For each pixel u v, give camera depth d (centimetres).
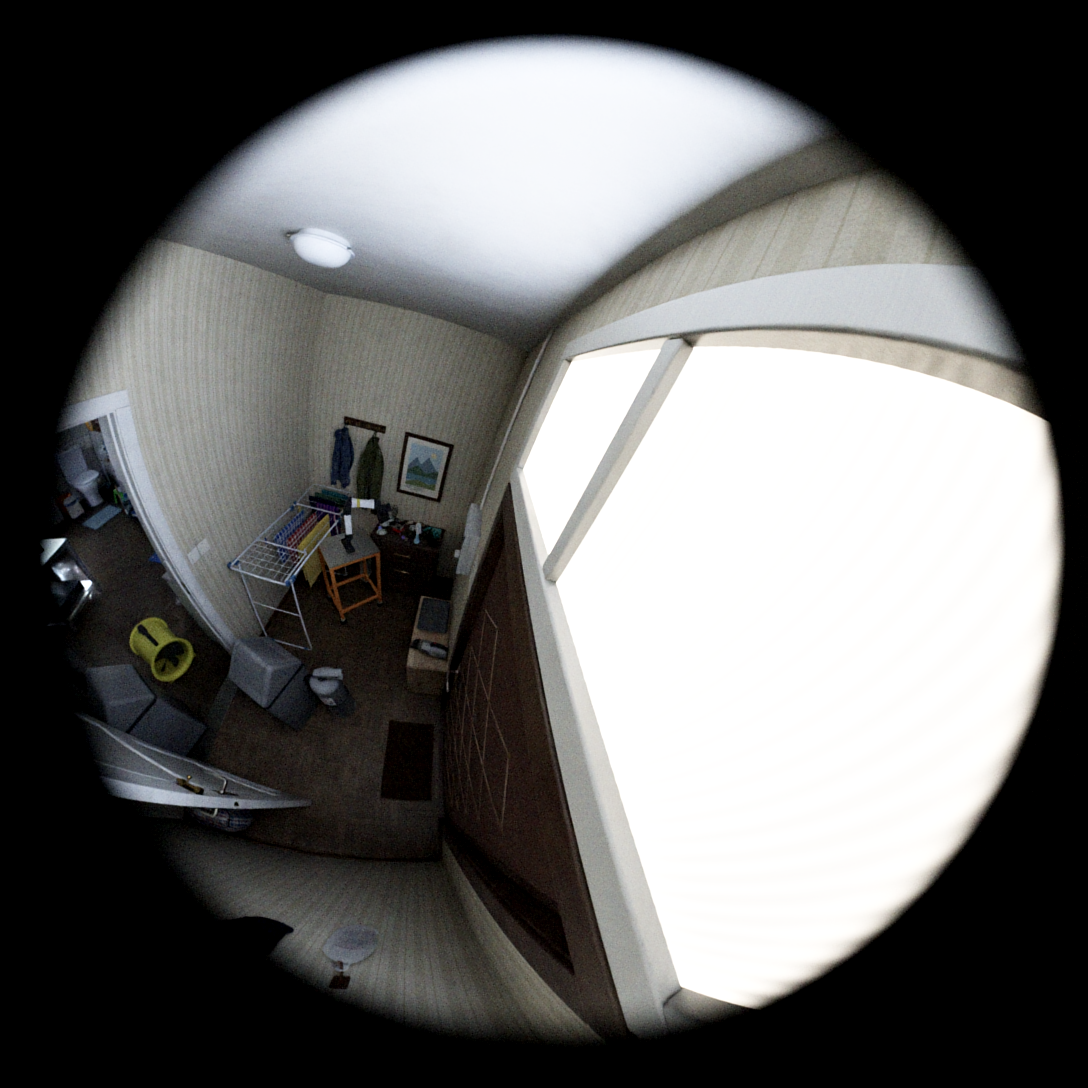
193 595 62.0
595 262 31.6
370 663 174.7
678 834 7.8
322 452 169.0
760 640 8.9
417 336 138.6
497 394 182.4
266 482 118.9
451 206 21.3
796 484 8.6
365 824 80.6
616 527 21.6
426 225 27.5
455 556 137.8
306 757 92.6
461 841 53.5
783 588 8.5
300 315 84.9
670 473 16.8
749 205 8.2
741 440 11.7
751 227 9.2
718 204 10.0
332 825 69.1
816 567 7.3
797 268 7.1
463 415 187.0
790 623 7.8
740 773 7.1
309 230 21.7
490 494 122.9
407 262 47.7
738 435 11.9
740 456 11.7
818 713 5.5
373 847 71.1
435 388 167.5
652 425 19.6
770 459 9.9
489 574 87.6
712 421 13.8
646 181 10.8
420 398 169.2
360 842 69.7
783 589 8.5
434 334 141.1
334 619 184.8
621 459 21.3
